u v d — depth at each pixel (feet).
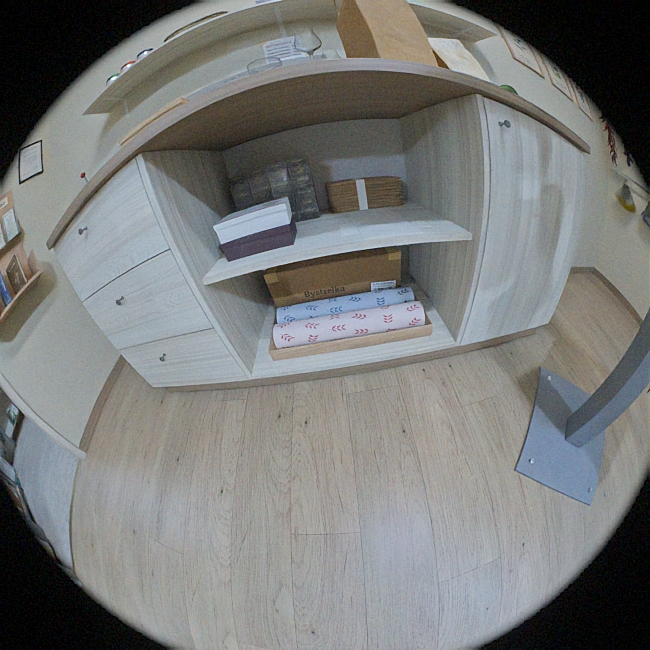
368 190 2.177
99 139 1.126
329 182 2.328
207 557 1.151
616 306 1.888
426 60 0.468
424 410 2.113
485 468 1.455
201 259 1.668
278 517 1.542
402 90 0.824
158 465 1.993
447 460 1.654
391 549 1.158
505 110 0.564
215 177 1.894
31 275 1.184
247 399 2.651
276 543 1.333
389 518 1.393
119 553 0.786
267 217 1.579
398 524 1.329
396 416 2.144
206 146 1.495
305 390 2.616
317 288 2.778
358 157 2.194
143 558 0.899
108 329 1.788
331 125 1.887
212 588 0.843
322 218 2.283
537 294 1.701
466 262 1.658
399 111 1.431
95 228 1.025
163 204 1.134
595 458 0.727
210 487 1.801
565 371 1.761
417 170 1.976
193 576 0.917
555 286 1.609
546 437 1.332
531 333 2.373
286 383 2.743
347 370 2.607
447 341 2.198
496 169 0.945
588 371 1.545
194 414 2.573
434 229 1.567
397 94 0.921
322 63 0.527
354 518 1.458
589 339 1.855
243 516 1.555
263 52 0.993
